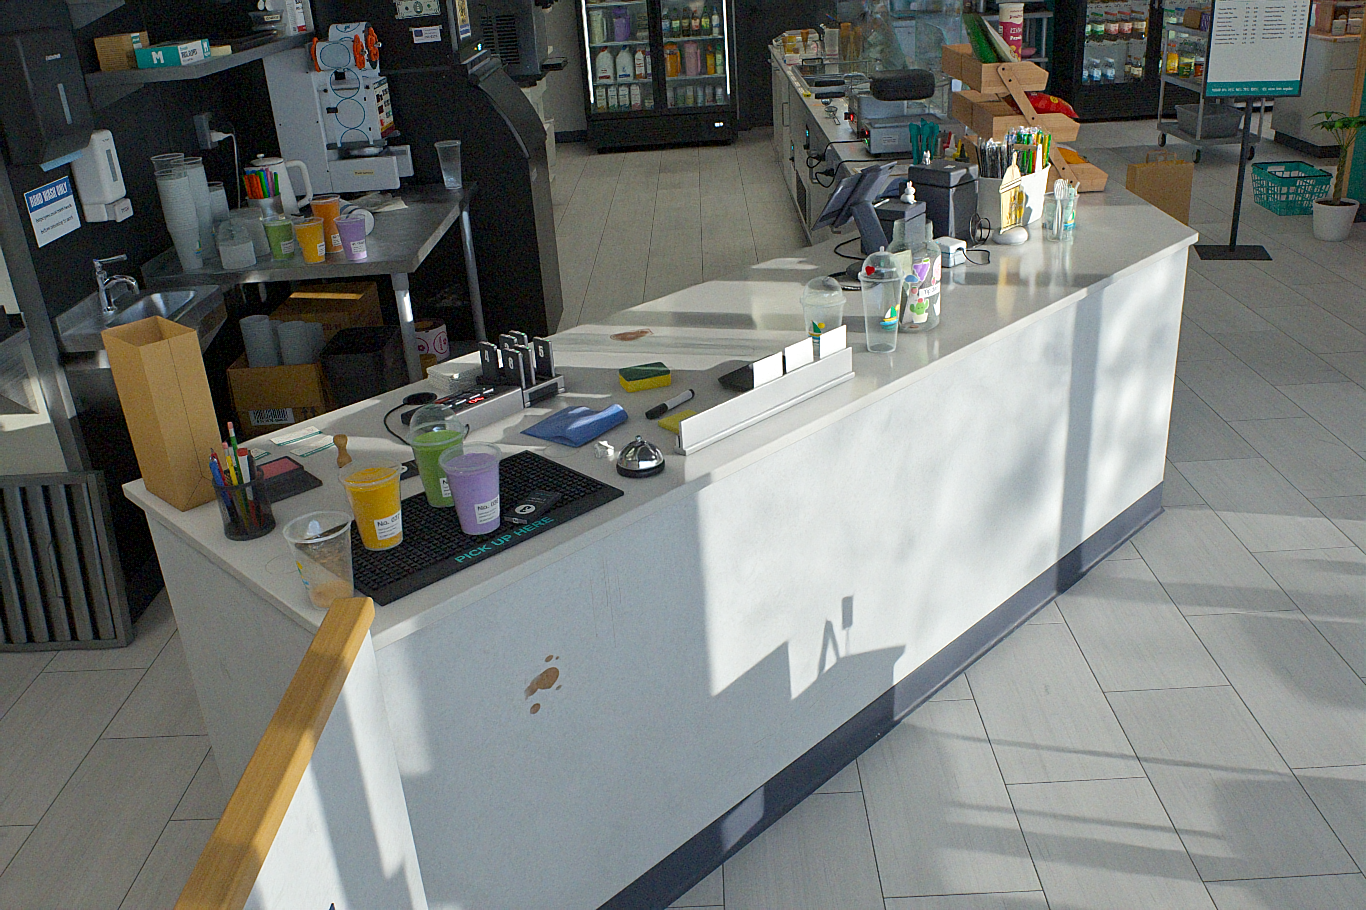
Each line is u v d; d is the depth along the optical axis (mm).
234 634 2000
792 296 2907
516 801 1912
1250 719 2642
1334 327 4924
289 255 3570
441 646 1719
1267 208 6789
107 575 3179
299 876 1212
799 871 2317
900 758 2607
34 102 2828
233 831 1101
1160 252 3065
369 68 4234
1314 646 2877
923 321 2581
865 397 2282
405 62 4375
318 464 2154
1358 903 2139
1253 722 2631
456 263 4690
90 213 3222
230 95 4292
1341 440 3926
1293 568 3212
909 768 2574
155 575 3524
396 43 4347
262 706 2023
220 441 2024
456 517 1902
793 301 2869
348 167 4218
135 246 3516
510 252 4670
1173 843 2313
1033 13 9412
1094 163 8256
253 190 3701
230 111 4285
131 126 3526
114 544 3194
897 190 3738
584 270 6523
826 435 2257
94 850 2498
